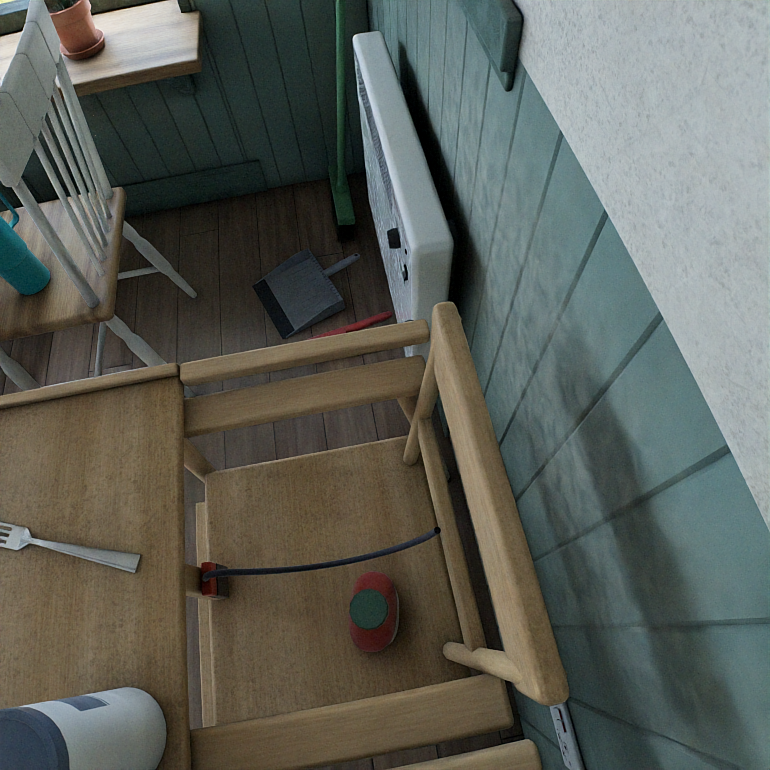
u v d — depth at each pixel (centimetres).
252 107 151.2
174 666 42.5
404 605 63.8
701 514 30.0
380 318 142.6
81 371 148.1
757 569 25.7
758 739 27.2
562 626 63.2
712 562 29.6
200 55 116.5
